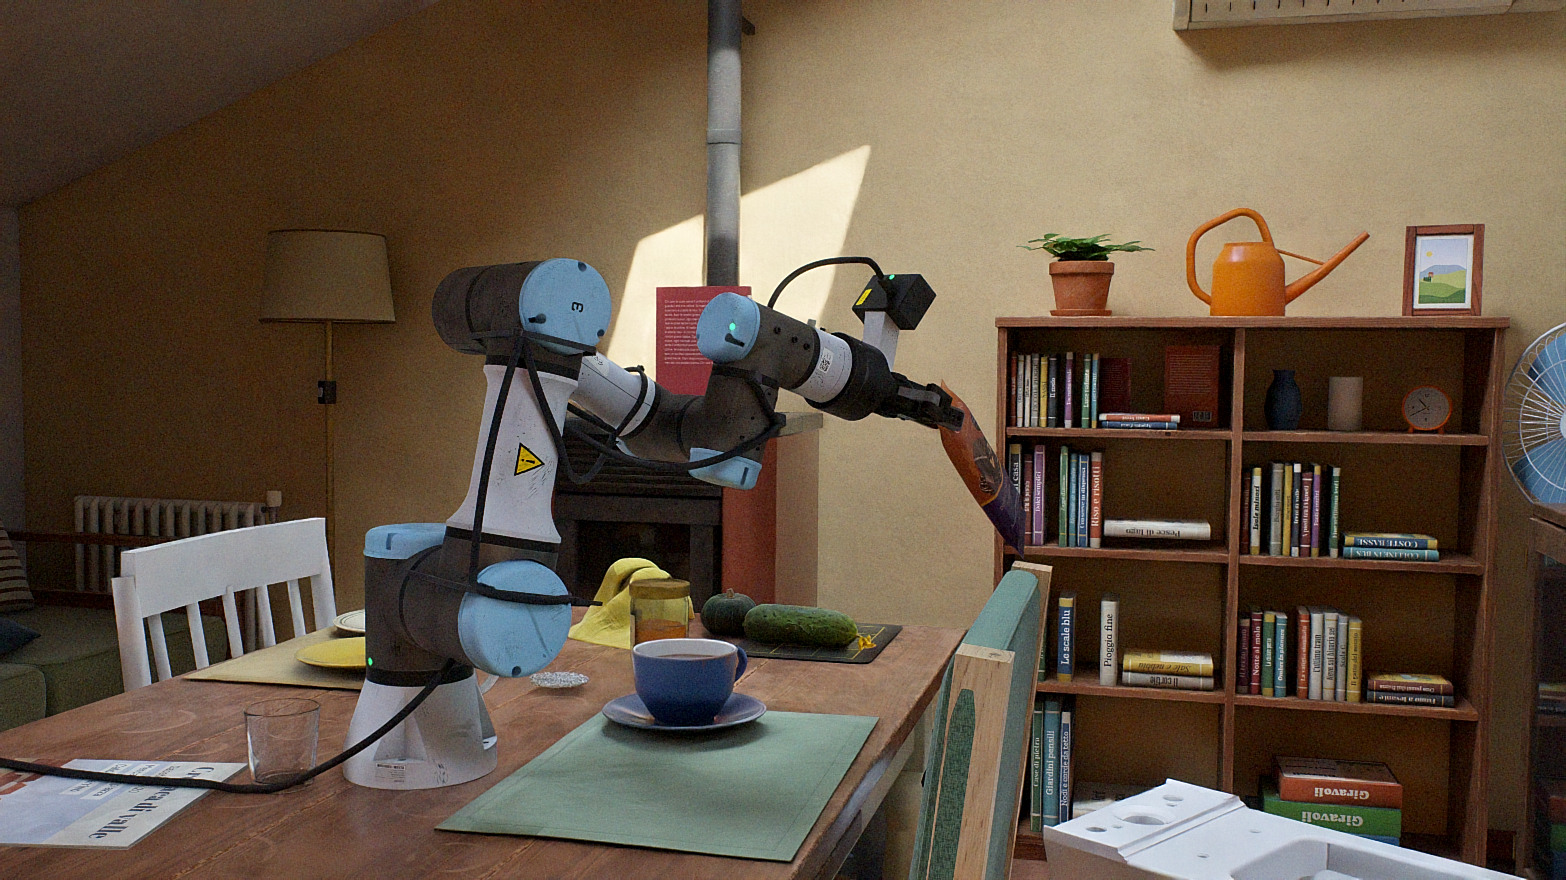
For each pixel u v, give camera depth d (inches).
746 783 45.14
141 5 123.73
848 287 134.56
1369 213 122.21
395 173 146.39
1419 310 115.39
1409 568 112.35
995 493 56.69
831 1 133.49
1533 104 118.43
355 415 149.15
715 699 50.44
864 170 133.55
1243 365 114.80
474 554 40.49
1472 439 110.64
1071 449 124.07
